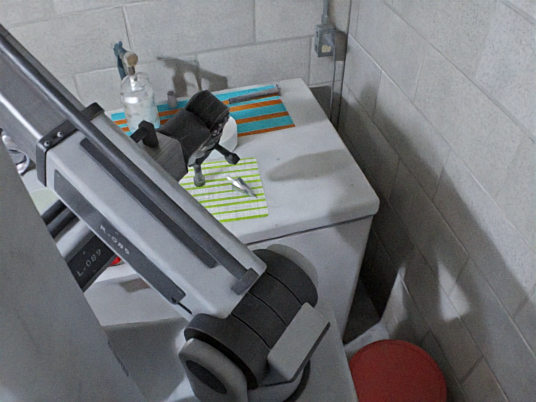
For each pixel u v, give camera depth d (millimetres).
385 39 1358
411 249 1492
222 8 1419
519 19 820
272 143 1324
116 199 473
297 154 1290
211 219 508
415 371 1346
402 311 1652
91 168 475
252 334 463
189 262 477
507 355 1074
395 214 1557
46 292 261
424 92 1220
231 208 1149
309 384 599
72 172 465
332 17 1549
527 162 895
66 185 482
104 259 596
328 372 611
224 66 1570
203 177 1197
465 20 982
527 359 998
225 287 482
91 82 1467
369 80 1529
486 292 1124
